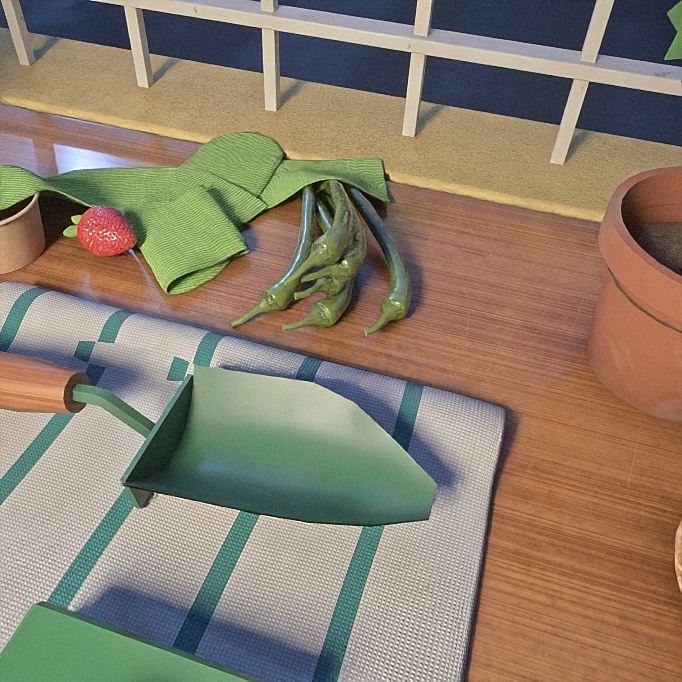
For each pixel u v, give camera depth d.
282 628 0.297
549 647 0.302
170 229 0.483
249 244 0.502
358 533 0.333
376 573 0.318
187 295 0.459
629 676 0.295
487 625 0.308
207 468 0.349
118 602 0.302
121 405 0.344
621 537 0.342
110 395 0.342
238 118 0.638
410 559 0.324
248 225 0.518
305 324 0.423
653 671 0.297
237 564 0.319
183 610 0.301
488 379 0.415
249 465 0.349
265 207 0.525
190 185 0.539
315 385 0.349
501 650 0.300
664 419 0.399
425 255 0.501
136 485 0.316
